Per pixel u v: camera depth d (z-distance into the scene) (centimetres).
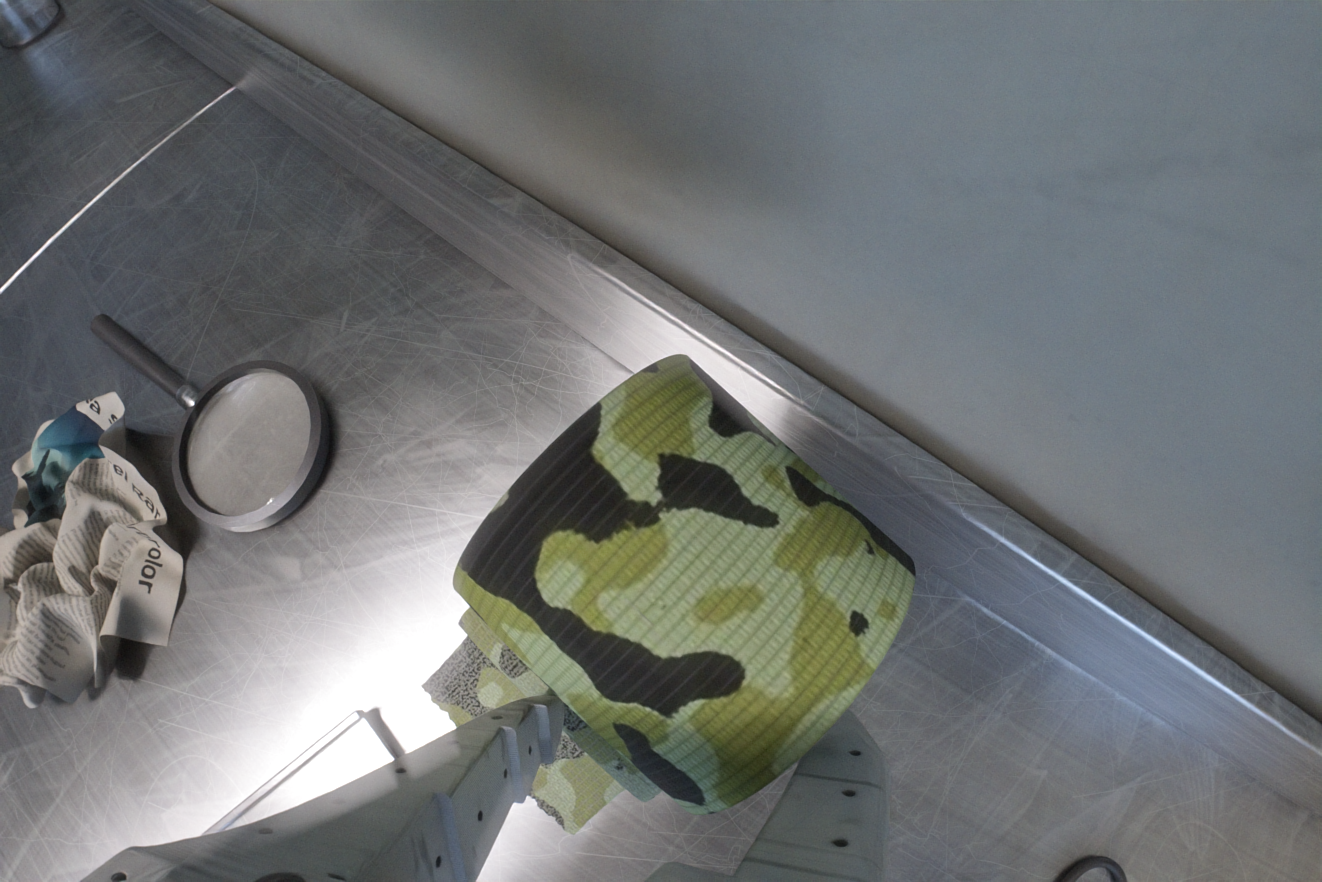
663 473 7.7
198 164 32.7
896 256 16.9
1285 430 12.2
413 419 27.1
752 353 22.6
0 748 16.5
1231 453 13.9
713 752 6.9
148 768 18.1
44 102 34.7
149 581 20.7
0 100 34.6
